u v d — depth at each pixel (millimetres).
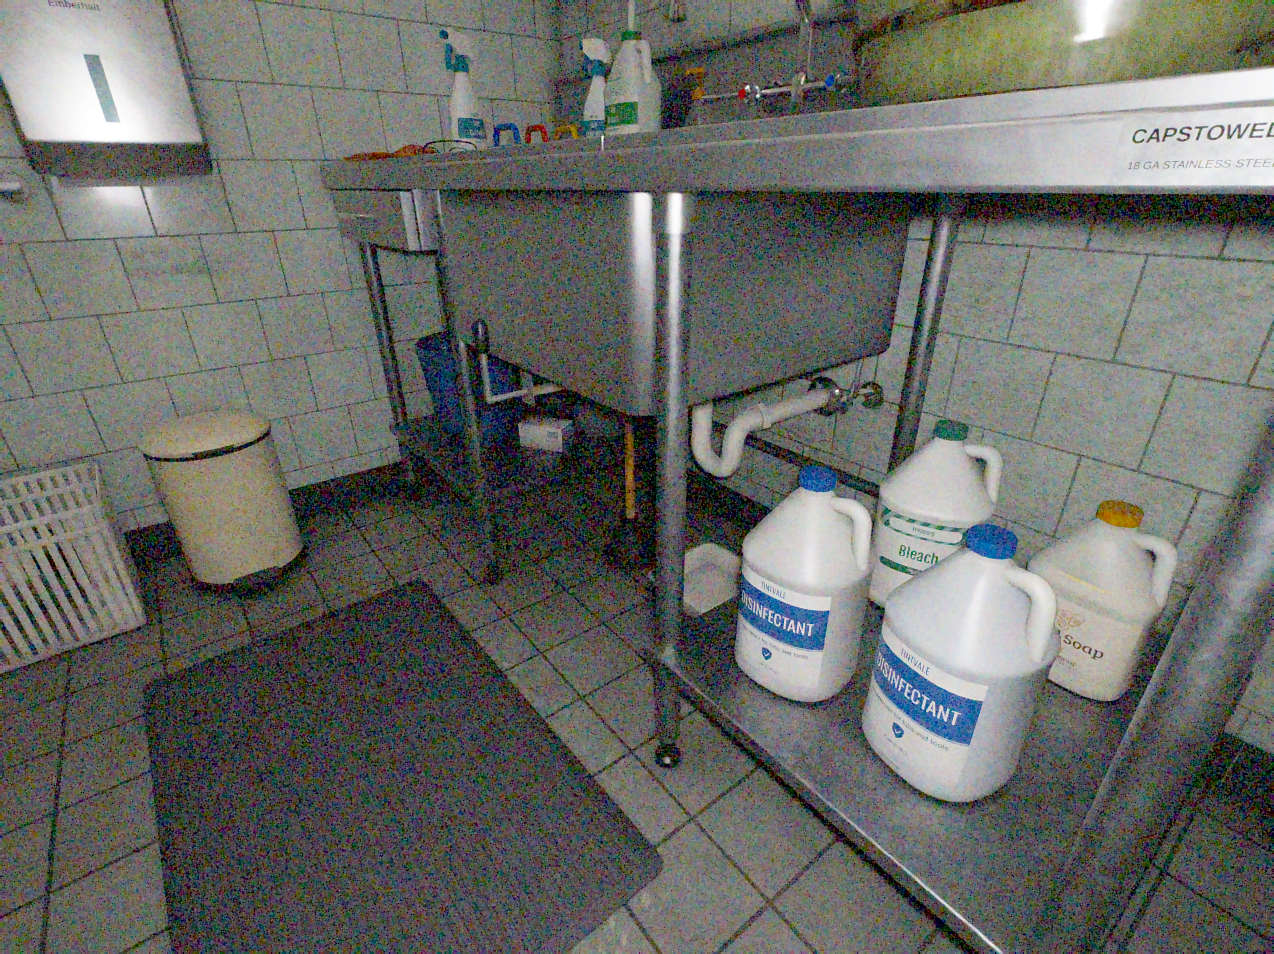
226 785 974
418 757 1017
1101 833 453
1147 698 411
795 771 712
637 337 734
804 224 827
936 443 893
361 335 1677
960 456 876
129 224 1317
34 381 1310
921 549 900
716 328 793
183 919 796
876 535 960
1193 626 375
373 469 1822
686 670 861
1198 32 395
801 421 1414
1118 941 765
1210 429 846
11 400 1298
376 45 1475
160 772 997
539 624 1324
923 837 640
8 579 1361
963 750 638
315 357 1626
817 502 740
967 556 627
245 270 1469
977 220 1005
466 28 1579
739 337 825
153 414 1455
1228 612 357
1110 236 874
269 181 1438
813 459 1330
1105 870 458
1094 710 789
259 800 948
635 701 1126
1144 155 297
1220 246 789
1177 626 390
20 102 1081
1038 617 583
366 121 1515
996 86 459
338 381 1681
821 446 1388
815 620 743
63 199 1244
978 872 607
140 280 1359
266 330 1537
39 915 805
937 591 635
